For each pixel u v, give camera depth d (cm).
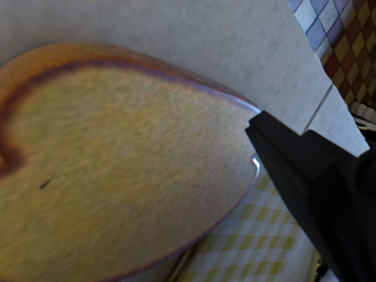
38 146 7.9
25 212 8.2
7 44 8.1
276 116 19.6
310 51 20.8
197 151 12.4
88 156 9.0
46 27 8.6
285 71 19.0
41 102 7.7
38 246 8.6
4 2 7.9
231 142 13.9
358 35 191.5
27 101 7.5
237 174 14.9
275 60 17.8
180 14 11.8
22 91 7.4
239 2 14.2
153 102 10.1
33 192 8.2
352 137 33.3
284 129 5.7
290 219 24.9
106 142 9.2
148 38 11.1
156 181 11.1
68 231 9.2
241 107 13.8
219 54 14.1
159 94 10.2
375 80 244.7
